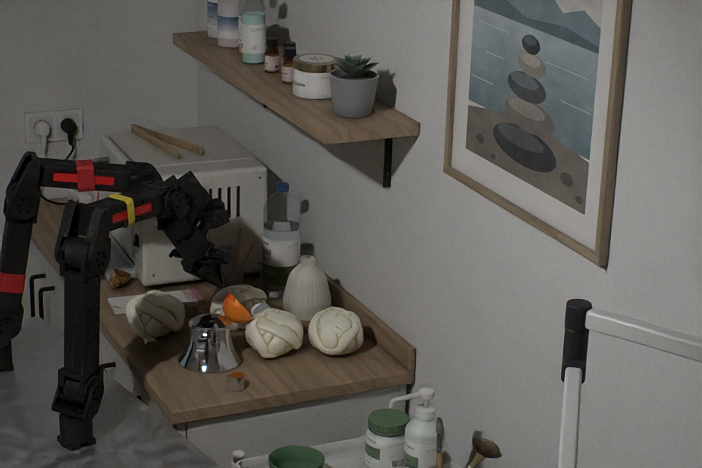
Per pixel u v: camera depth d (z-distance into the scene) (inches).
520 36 103.19
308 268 130.30
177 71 163.80
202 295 138.19
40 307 148.92
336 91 118.64
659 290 92.87
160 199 116.00
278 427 121.34
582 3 96.02
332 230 136.85
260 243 141.27
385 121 118.61
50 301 151.37
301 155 141.31
